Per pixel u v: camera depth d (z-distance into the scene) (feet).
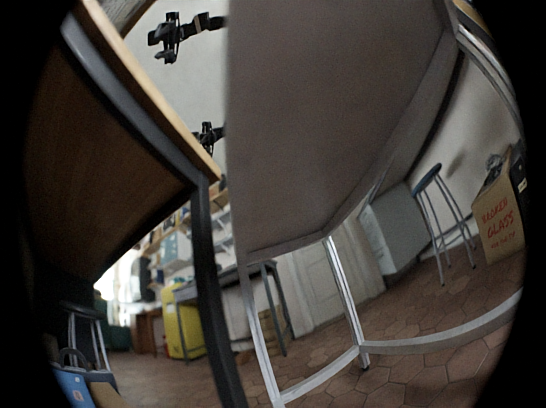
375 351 1.351
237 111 0.507
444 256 2.612
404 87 0.707
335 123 0.858
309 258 6.604
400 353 0.977
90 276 1.719
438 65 0.446
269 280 6.472
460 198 2.012
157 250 9.231
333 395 1.353
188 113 5.316
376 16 0.361
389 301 3.478
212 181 1.403
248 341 5.757
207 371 3.634
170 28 0.755
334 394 1.364
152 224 1.349
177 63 3.707
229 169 0.710
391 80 0.660
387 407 0.637
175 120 0.882
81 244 1.032
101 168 0.715
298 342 4.588
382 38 0.449
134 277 8.115
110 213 1.059
